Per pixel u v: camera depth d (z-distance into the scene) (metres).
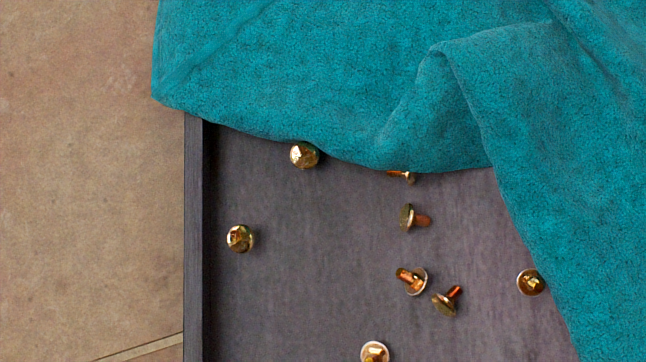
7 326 0.448
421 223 0.427
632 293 0.395
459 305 0.425
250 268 0.435
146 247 0.453
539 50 0.413
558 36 0.427
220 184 0.445
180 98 0.419
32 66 0.479
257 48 0.434
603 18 0.408
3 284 0.453
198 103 0.419
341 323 0.426
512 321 0.422
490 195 0.436
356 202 0.439
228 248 0.437
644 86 0.394
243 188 0.444
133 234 0.455
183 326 0.406
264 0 0.440
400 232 0.434
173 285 0.448
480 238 0.431
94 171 0.464
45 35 0.483
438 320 0.424
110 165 0.464
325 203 0.440
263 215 0.440
